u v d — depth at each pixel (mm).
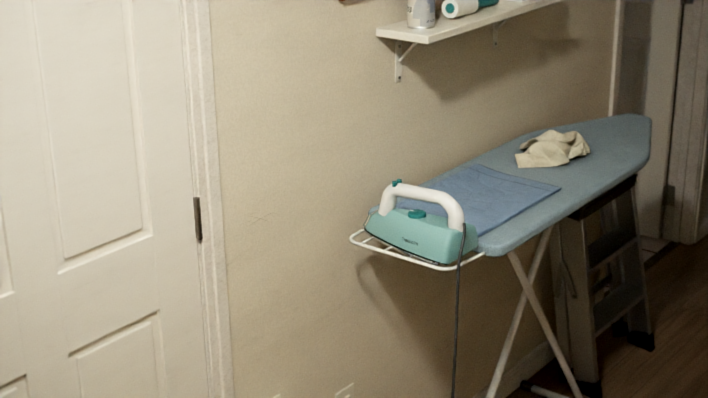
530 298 2848
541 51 3120
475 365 3216
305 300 2487
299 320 2485
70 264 1931
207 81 2068
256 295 2344
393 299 2781
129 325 2077
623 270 3630
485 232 2397
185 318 2183
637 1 4259
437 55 2699
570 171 2774
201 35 2030
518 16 2973
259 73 2200
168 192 2070
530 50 3067
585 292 3293
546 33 3120
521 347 3436
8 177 1777
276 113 2268
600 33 3398
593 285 3569
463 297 3069
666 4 4194
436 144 2784
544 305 3504
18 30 1732
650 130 3097
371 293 2695
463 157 2904
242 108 2183
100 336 2012
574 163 2832
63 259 1916
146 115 1985
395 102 2600
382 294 2736
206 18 2030
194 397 2256
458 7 2518
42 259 1868
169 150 2049
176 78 2023
